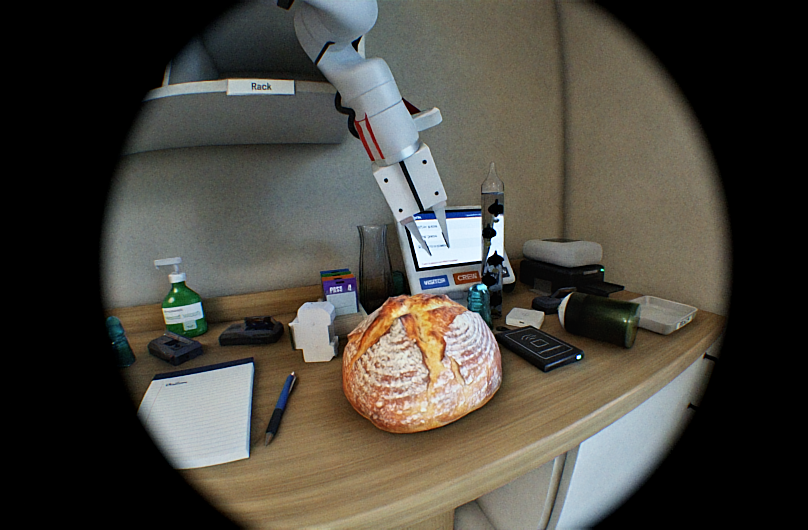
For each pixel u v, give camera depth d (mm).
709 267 563
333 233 695
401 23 668
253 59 513
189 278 588
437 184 395
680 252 632
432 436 276
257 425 291
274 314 644
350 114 325
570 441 277
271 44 471
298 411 317
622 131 735
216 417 283
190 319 512
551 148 912
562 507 349
